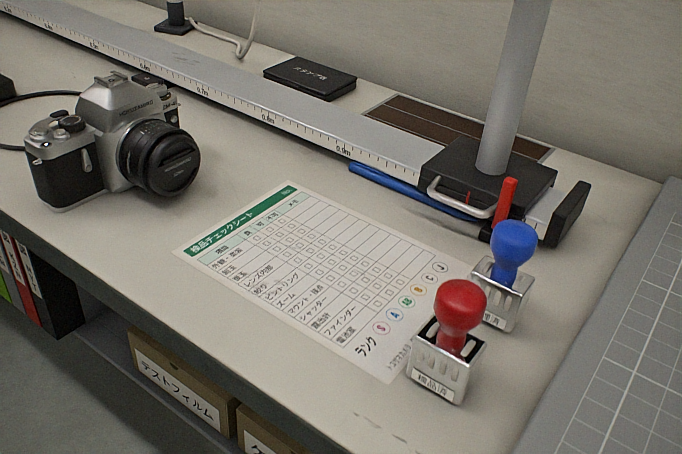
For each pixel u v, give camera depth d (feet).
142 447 3.938
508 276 1.354
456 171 1.738
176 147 1.667
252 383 1.267
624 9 1.906
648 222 1.714
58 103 2.227
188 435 4.030
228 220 1.713
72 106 2.215
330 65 2.721
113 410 4.149
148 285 1.479
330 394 1.252
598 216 1.852
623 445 1.113
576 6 1.987
